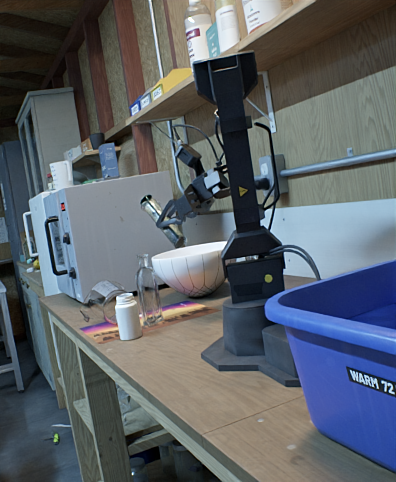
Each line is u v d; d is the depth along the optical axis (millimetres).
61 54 3739
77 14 3447
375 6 1002
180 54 1946
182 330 1111
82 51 3535
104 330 1239
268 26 1063
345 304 613
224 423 628
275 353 752
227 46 1300
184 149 1118
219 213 1888
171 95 1575
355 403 465
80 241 1561
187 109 1885
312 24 1064
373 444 459
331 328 437
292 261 1494
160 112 1844
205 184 1131
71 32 3372
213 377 794
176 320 1210
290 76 1366
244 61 788
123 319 1100
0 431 3251
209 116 1825
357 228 1219
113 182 1597
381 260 1163
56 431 3113
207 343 981
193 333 1071
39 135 3515
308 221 1391
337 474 473
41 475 2584
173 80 1664
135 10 2519
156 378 836
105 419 1531
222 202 1852
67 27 3660
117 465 1547
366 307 624
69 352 1965
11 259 5499
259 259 872
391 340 373
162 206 1661
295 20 1017
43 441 2996
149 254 1647
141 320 1276
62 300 1811
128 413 1766
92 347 1132
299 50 1274
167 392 766
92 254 1576
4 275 5909
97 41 3096
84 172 3362
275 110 1457
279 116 1445
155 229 1653
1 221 5786
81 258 1563
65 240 1595
